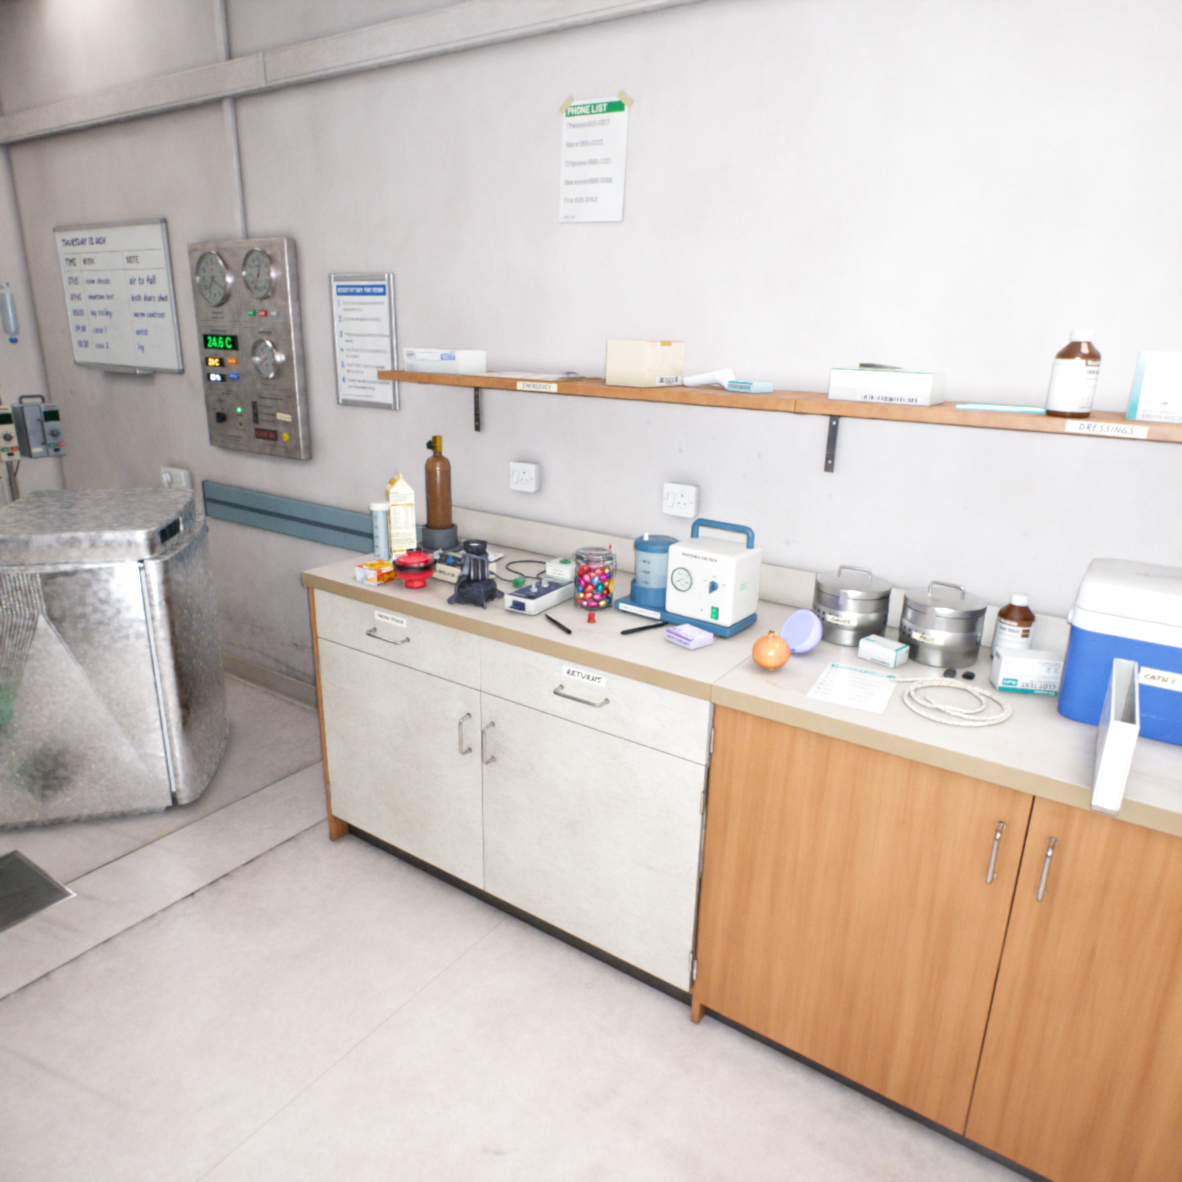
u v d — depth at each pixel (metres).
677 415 2.272
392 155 2.616
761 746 1.692
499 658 2.052
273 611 3.570
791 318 2.037
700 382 2.069
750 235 2.045
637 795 1.907
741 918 1.823
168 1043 1.911
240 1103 1.769
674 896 1.916
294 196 2.904
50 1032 1.932
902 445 1.961
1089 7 1.582
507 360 2.552
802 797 1.666
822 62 1.864
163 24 3.076
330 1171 1.633
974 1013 1.569
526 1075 1.852
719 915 1.855
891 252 1.876
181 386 3.559
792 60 1.897
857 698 1.648
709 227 2.098
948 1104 1.645
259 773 3.053
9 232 3.967
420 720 2.278
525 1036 1.954
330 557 3.265
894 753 1.515
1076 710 1.569
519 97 2.314
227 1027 1.958
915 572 2.013
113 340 3.755
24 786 2.628
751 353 2.114
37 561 2.460
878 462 2.001
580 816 2.024
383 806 2.468
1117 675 1.480
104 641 2.562
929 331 1.871
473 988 2.091
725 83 1.993
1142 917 1.363
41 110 3.575
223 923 2.293
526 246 2.417
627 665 1.810
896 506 2.002
